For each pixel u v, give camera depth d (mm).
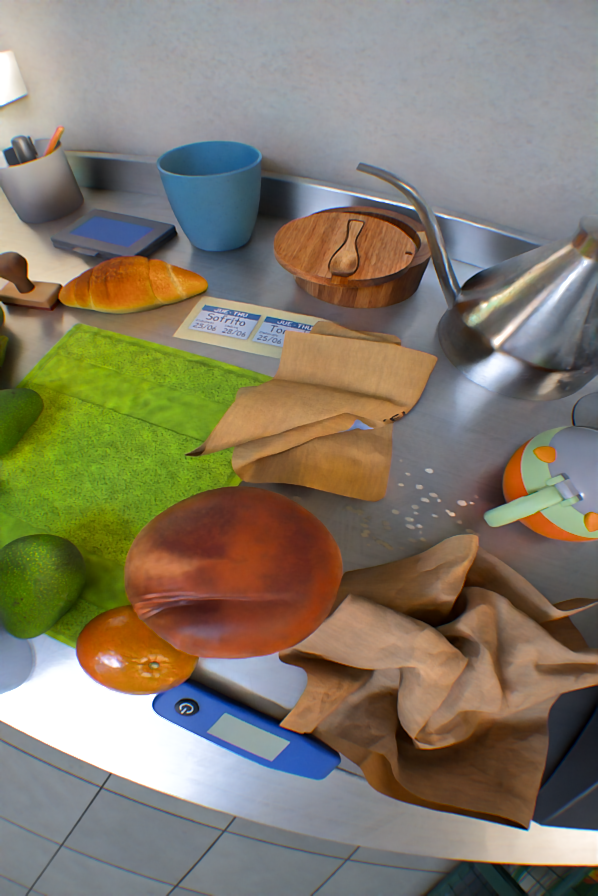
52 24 249
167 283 370
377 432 344
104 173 459
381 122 317
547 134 270
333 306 400
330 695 224
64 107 376
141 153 433
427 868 751
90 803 839
